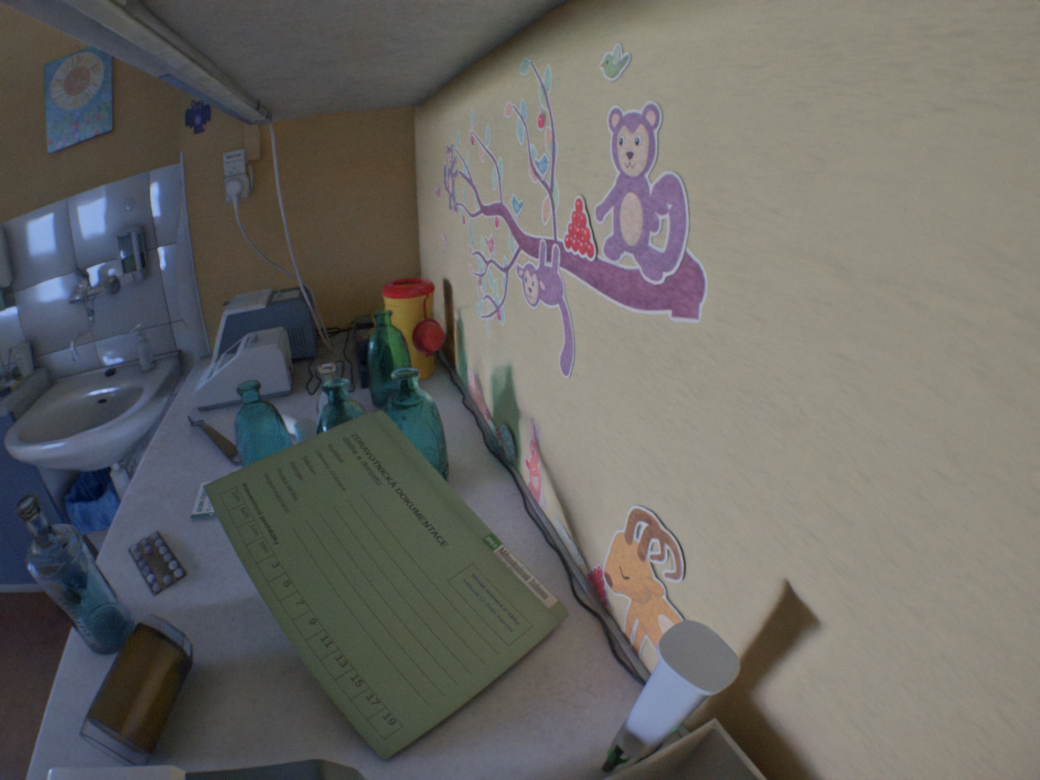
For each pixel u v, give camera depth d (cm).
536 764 29.3
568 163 37.8
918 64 9.5
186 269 100.2
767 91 17.1
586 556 47.8
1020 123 6.8
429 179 95.2
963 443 11.4
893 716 13.0
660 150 26.2
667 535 32.4
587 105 32.7
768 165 18.7
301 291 103.5
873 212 13.9
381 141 104.2
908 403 13.9
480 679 36.4
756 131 18.7
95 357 117.6
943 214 10.9
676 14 20.6
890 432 14.9
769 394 21.9
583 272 39.2
